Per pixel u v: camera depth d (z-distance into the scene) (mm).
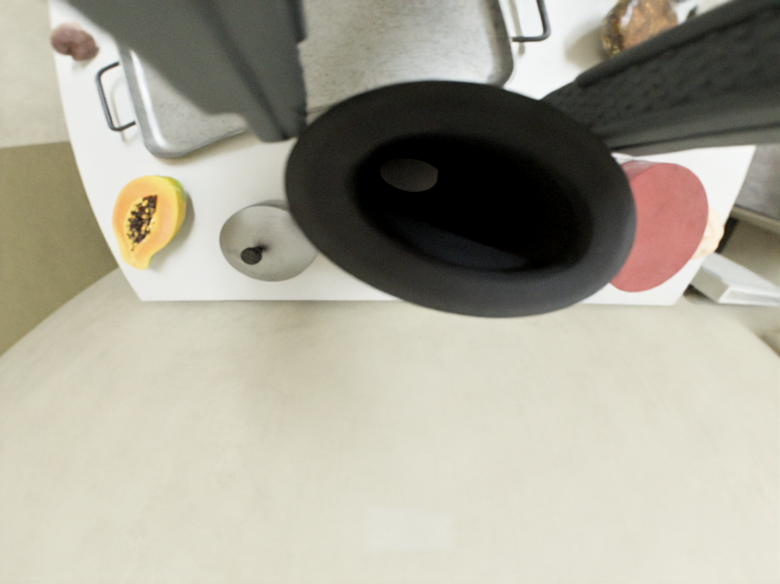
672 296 283
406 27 83
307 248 201
